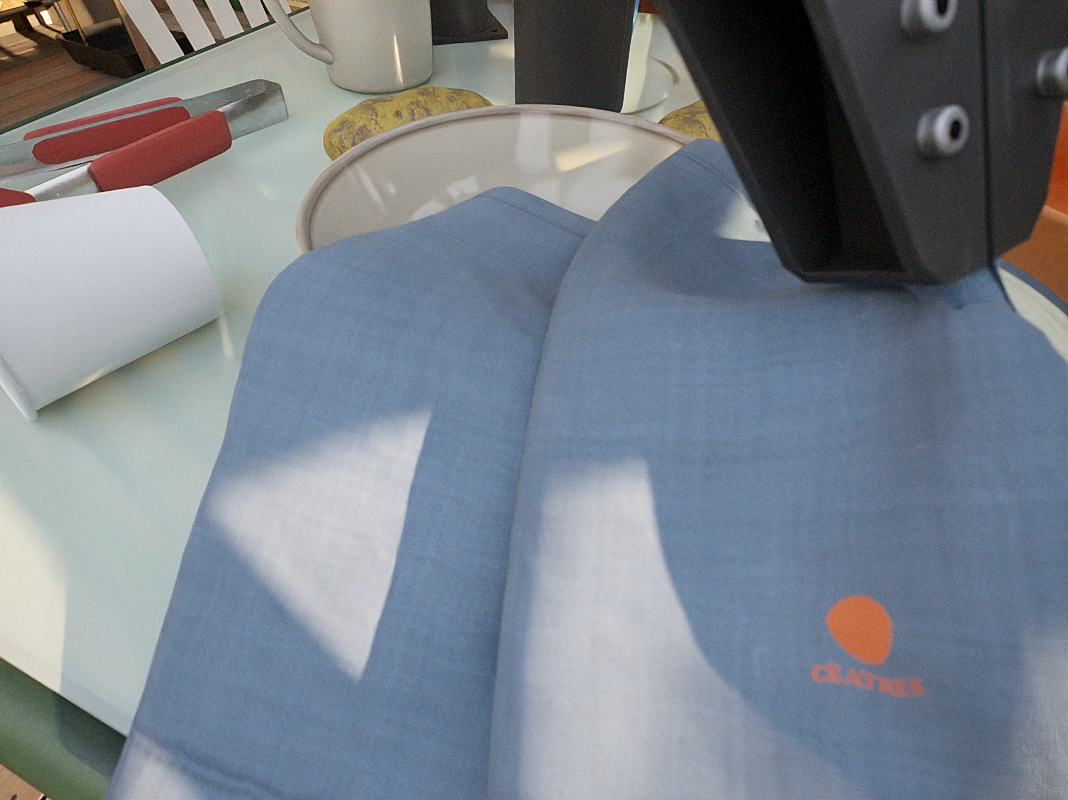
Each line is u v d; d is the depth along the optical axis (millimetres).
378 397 141
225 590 131
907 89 74
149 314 202
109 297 190
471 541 133
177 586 134
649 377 112
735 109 89
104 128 320
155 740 124
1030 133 87
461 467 136
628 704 102
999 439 79
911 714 83
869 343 101
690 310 113
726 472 107
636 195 162
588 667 104
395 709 129
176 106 342
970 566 80
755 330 108
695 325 111
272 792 123
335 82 411
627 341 115
